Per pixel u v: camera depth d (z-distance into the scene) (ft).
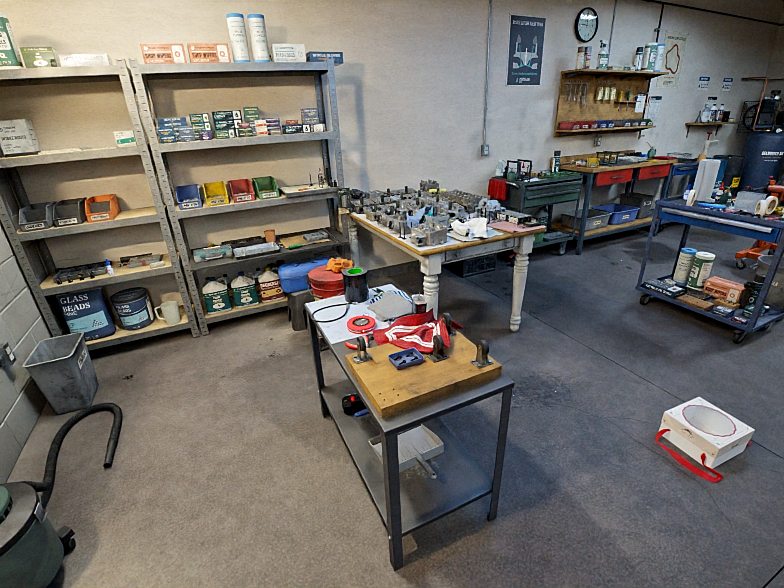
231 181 9.288
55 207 7.561
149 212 8.265
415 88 10.613
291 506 5.109
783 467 5.185
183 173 9.003
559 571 4.195
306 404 6.981
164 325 9.046
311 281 8.430
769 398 6.458
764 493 4.853
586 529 4.614
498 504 4.998
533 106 12.468
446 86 10.970
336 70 9.595
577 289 10.883
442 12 10.154
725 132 17.541
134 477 5.617
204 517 4.997
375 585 4.170
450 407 3.630
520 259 8.115
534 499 5.033
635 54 13.502
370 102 10.240
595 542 4.461
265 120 8.849
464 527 4.736
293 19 8.793
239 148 9.319
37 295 7.629
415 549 4.516
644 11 12.978
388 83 10.254
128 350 8.952
